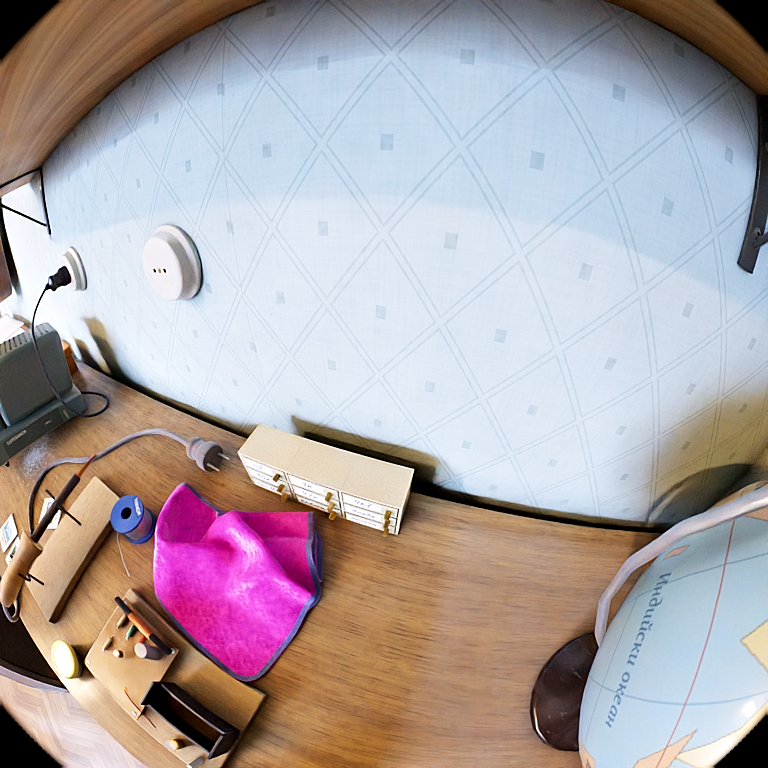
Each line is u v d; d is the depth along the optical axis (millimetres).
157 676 124
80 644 118
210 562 222
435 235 179
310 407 318
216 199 199
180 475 311
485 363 224
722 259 110
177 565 205
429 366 242
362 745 122
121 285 300
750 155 54
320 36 106
